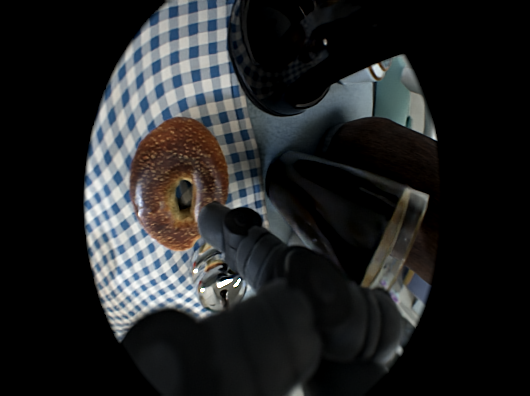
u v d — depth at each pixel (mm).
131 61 71
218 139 126
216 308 135
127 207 104
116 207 96
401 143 87
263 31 102
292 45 58
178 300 159
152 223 100
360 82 135
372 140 107
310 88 79
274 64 75
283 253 58
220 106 117
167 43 80
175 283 149
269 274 55
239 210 82
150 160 83
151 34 71
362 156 112
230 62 106
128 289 123
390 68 176
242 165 143
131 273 120
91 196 81
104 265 104
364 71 113
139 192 87
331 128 175
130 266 118
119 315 126
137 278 125
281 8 98
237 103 123
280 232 203
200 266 139
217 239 74
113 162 86
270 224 189
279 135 153
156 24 69
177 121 90
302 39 53
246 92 119
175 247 119
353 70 53
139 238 119
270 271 55
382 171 96
